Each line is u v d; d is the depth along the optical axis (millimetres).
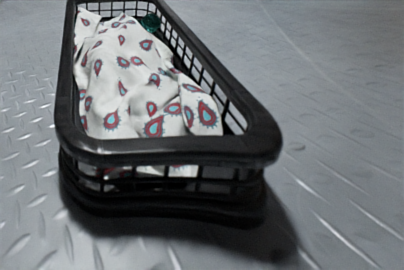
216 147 295
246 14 914
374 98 563
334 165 433
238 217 336
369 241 372
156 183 350
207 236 335
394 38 761
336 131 484
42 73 624
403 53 703
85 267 311
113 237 327
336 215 382
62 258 316
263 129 321
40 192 370
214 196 336
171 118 410
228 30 806
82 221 339
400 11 900
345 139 473
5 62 673
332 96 554
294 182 400
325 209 384
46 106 522
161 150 291
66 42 523
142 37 646
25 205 358
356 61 664
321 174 417
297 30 798
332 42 737
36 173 394
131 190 338
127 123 401
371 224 386
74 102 496
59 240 327
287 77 596
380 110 539
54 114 346
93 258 315
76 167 339
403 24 827
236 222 340
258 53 684
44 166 404
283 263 335
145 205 332
